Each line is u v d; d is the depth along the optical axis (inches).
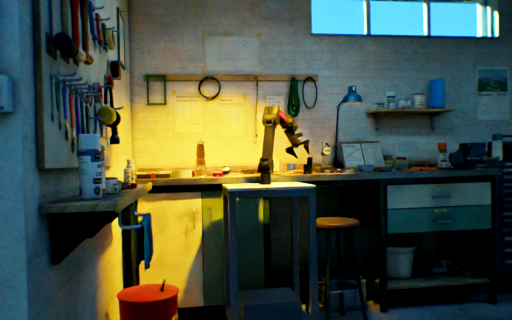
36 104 47.77
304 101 135.66
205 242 106.62
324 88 137.79
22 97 44.08
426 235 143.18
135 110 129.59
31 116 46.49
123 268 107.31
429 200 114.72
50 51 50.94
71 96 56.79
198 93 132.10
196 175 111.27
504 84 146.58
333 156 138.42
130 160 90.65
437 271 123.82
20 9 44.16
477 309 114.38
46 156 48.51
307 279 137.58
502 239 125.49
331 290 115.31
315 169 125.15
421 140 142.62
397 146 141.46
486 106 145.72
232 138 133.79
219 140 133.23
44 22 49.03
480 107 145.41
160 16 130.38
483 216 116.98
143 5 129.64
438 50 143.18
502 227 125.45
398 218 113.53
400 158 136.87
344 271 129.77
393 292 130.64
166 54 130.73
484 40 145.49
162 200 105.06
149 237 62.66
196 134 132.22
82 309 66.04
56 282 53.63
